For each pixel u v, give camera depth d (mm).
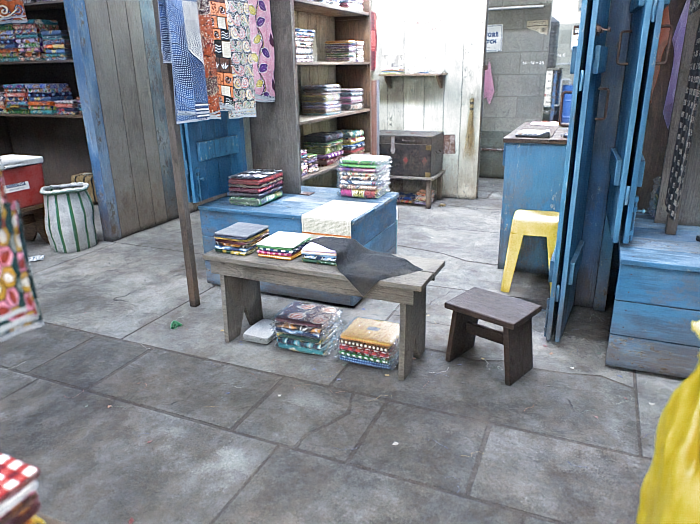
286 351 2690
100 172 4291
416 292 2429
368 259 2511
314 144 4389
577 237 2750
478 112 5348
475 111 5356
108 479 1870
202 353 2687
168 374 2508
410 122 5644
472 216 5017
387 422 2140
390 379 2435
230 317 2767
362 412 2205
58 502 1774
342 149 4823
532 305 2416
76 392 2382
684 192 2715
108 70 4239
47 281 3652
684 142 1917
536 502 1737
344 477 1859
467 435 2056
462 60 5261
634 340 2395
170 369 2549
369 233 3226
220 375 2491
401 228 4687
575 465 1893
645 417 2140
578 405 2225
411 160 5226
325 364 2566
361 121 5022
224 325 2764
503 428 2092
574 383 2378
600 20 2322
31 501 1059
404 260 2491
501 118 6424
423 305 2556
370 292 2345
